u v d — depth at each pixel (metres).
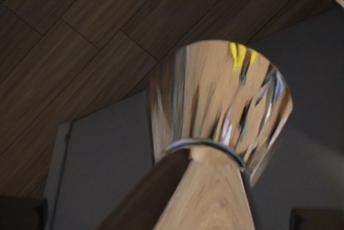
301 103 0.936
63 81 1.166
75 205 0.969
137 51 1.149
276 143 0.213
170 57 0.219
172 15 1.127
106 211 0.925
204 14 1.128
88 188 0.991
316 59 1.012
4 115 1.187
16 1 1.114
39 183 1.237
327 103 0.910
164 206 0.153
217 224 0.150
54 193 1.013
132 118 1.105
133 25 1.132
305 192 0.787
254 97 0.206
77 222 0.933
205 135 0.191
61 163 1.077
